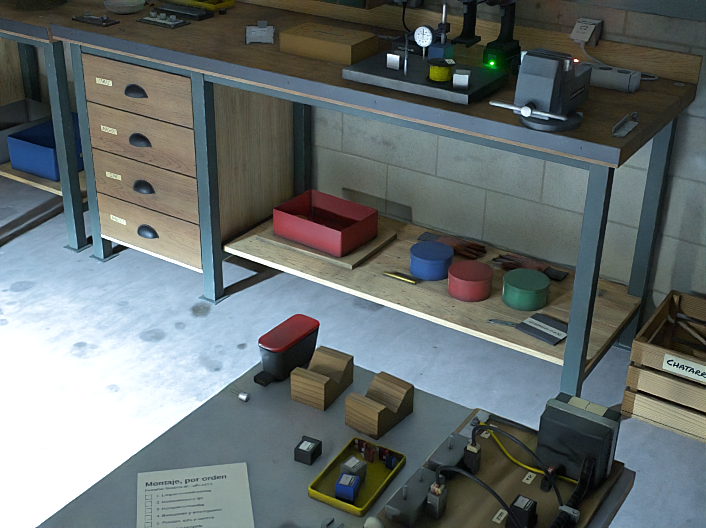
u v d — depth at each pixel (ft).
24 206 13.645
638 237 10.093
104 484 4.358
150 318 11.053
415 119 8.768
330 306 11.360
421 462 4.531
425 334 10.855
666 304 9.899
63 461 8.834
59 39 10.972
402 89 8.859
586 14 9.744
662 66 9.457
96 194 11.861
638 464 8.939
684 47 9.340
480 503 4.220
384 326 10.989
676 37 9.346
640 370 9.305
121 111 11.050
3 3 11.989
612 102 8.822
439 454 4.394
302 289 11.703
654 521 8.280
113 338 10.669
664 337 10.237
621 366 10.359
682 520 8.297
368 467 4.478
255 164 11.629
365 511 4.196
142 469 4.453
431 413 4.866
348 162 12.103
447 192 11.463
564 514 4.102
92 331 10.788
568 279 10.668
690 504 8.475
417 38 8.952
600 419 4.292
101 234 12.094
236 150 11.249
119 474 4.420
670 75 9.448
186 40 10.399
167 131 10.764
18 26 11.256
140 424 9.333
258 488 4.353
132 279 11.847
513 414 9.577
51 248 12.532
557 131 8.107
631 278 10.314
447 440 4.484
